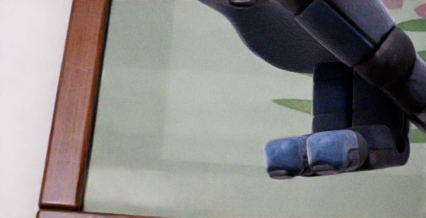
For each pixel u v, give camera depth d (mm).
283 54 408
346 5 356
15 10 942
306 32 391
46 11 944
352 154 356
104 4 922
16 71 898
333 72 400
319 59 403
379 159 368
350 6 357
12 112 871
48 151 821
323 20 358
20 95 882
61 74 870
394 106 382
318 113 400
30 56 910
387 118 379
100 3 922
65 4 951
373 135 368
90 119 845
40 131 861
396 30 363
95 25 906
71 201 793
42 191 797
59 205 791
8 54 909
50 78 896
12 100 878
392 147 377
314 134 358
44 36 925
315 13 358
